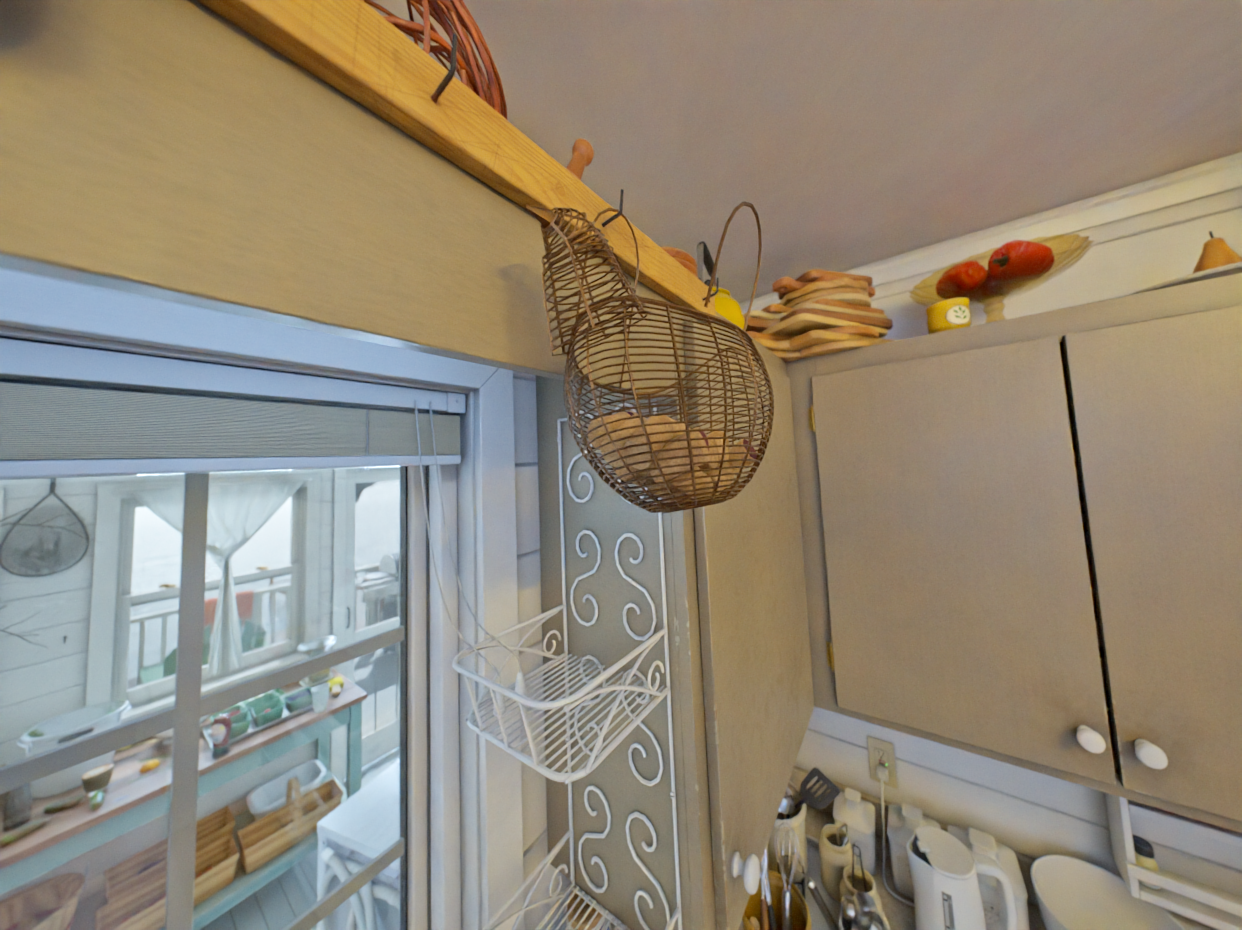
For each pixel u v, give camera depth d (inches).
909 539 34.30
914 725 33.64
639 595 21.57
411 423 20.68
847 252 44.02
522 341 12.32
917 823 39.18
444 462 21.93
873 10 19.97
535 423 27.20
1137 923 32.55
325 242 8.18
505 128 11.56
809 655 37.17
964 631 31.92
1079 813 36.19
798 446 40.75
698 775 19.33
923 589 33.60
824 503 38.42
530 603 25.65
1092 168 32.64
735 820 20.76
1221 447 24.89
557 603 25.37
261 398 16.46
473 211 11.22
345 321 8.37
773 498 31.39
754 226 38.03
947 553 32.73
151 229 6.25
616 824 21.96
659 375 19.28
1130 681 26.74
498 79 15.30
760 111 25.43
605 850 22.36
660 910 20.12
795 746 30.97
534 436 27.03
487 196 11.66
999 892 33.14
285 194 7.70
